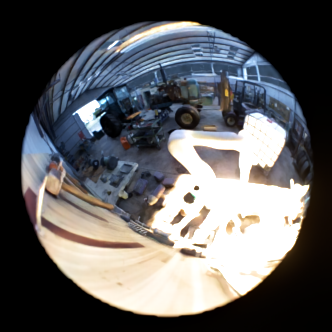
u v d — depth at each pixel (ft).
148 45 6.966
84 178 4.841
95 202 0.740
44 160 0.387
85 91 17.192
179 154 1.091
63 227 0.165
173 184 3.089
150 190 3.346
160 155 9.252
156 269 0.326
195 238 1.926
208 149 8.163
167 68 22.749
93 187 3.927
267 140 3.488
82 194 0.612
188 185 3.099
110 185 3.673
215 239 1.766
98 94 23.780
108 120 13.827
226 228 1.854
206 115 13.544
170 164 8.125
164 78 9.298
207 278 0.239
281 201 1.281
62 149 8.404
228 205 2.257
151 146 10.762
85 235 0.287
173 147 1.040
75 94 11.494
